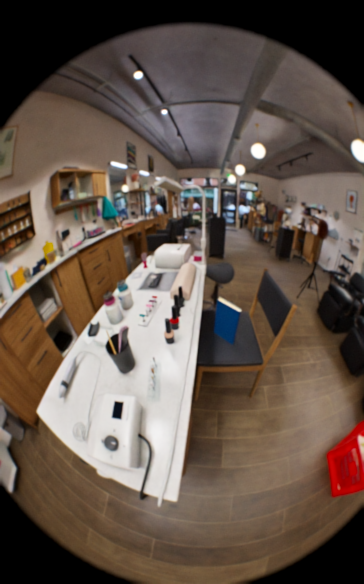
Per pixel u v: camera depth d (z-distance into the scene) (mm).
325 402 742
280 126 1335
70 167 868
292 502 253
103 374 343
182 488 500
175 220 2619
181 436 240
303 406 798
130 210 2894
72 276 1181
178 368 374
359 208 1307
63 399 254
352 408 544
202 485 514
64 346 1178
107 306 466
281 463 523
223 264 1513
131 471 170
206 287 2266
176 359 396
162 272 850
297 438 621
